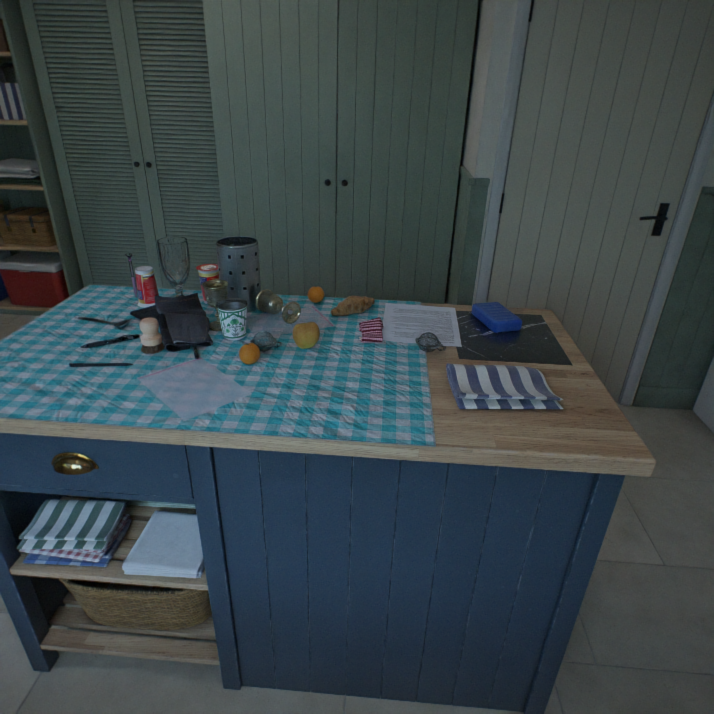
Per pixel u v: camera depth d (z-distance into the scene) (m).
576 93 2.195
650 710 1.436
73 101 3.122
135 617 1.439
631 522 2.068
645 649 1.594
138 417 1.040
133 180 3.323
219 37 2.560
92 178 3.325
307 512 1.142
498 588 1.207
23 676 1.473
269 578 1.249
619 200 2.378
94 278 3.656
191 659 1.410
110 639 1.452
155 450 1.080
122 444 1.079
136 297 1.616
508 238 2.494
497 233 2.489
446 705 1.433
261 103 2.683
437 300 3.106
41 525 1.328
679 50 2.098
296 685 1.443
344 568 1.214
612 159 2.301
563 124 2.252
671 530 2.035
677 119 2.211
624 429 1.049
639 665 1.549
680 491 2.238
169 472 1.105
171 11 2.871
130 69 3.016
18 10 2.956
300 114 2.693
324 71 2.594
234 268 1.464
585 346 2.722
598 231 2.448
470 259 2.541
